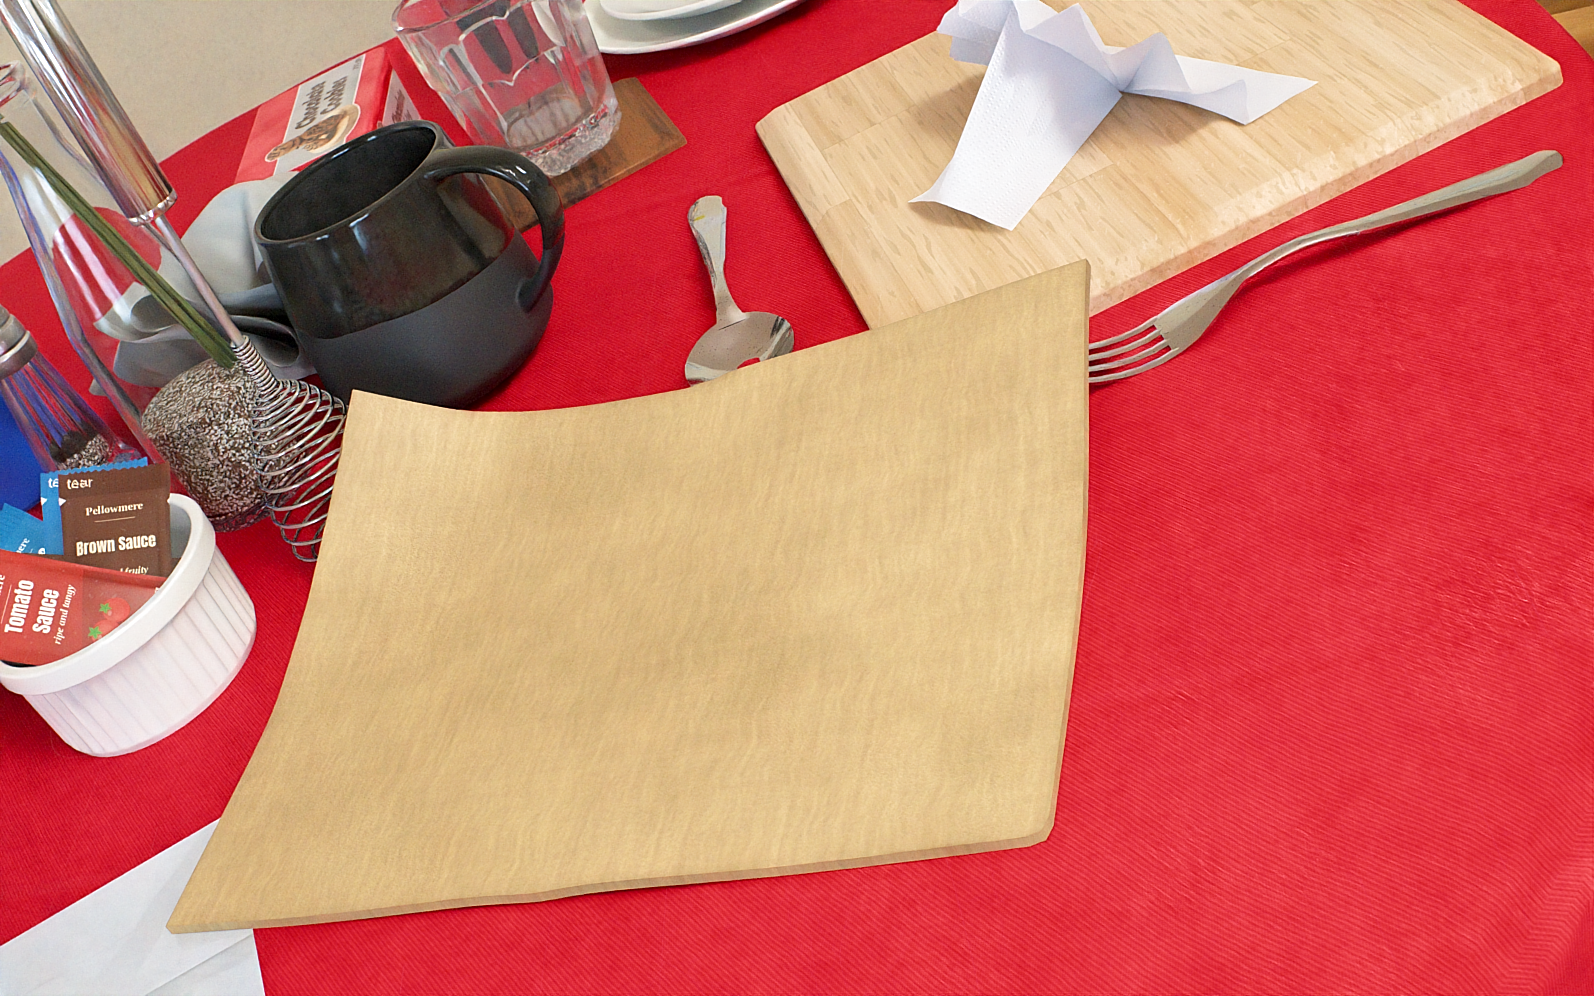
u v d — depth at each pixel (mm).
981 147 691
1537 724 437
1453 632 470
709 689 562
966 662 529
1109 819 470
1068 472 563
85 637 669
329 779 603
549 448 687
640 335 754
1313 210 638
